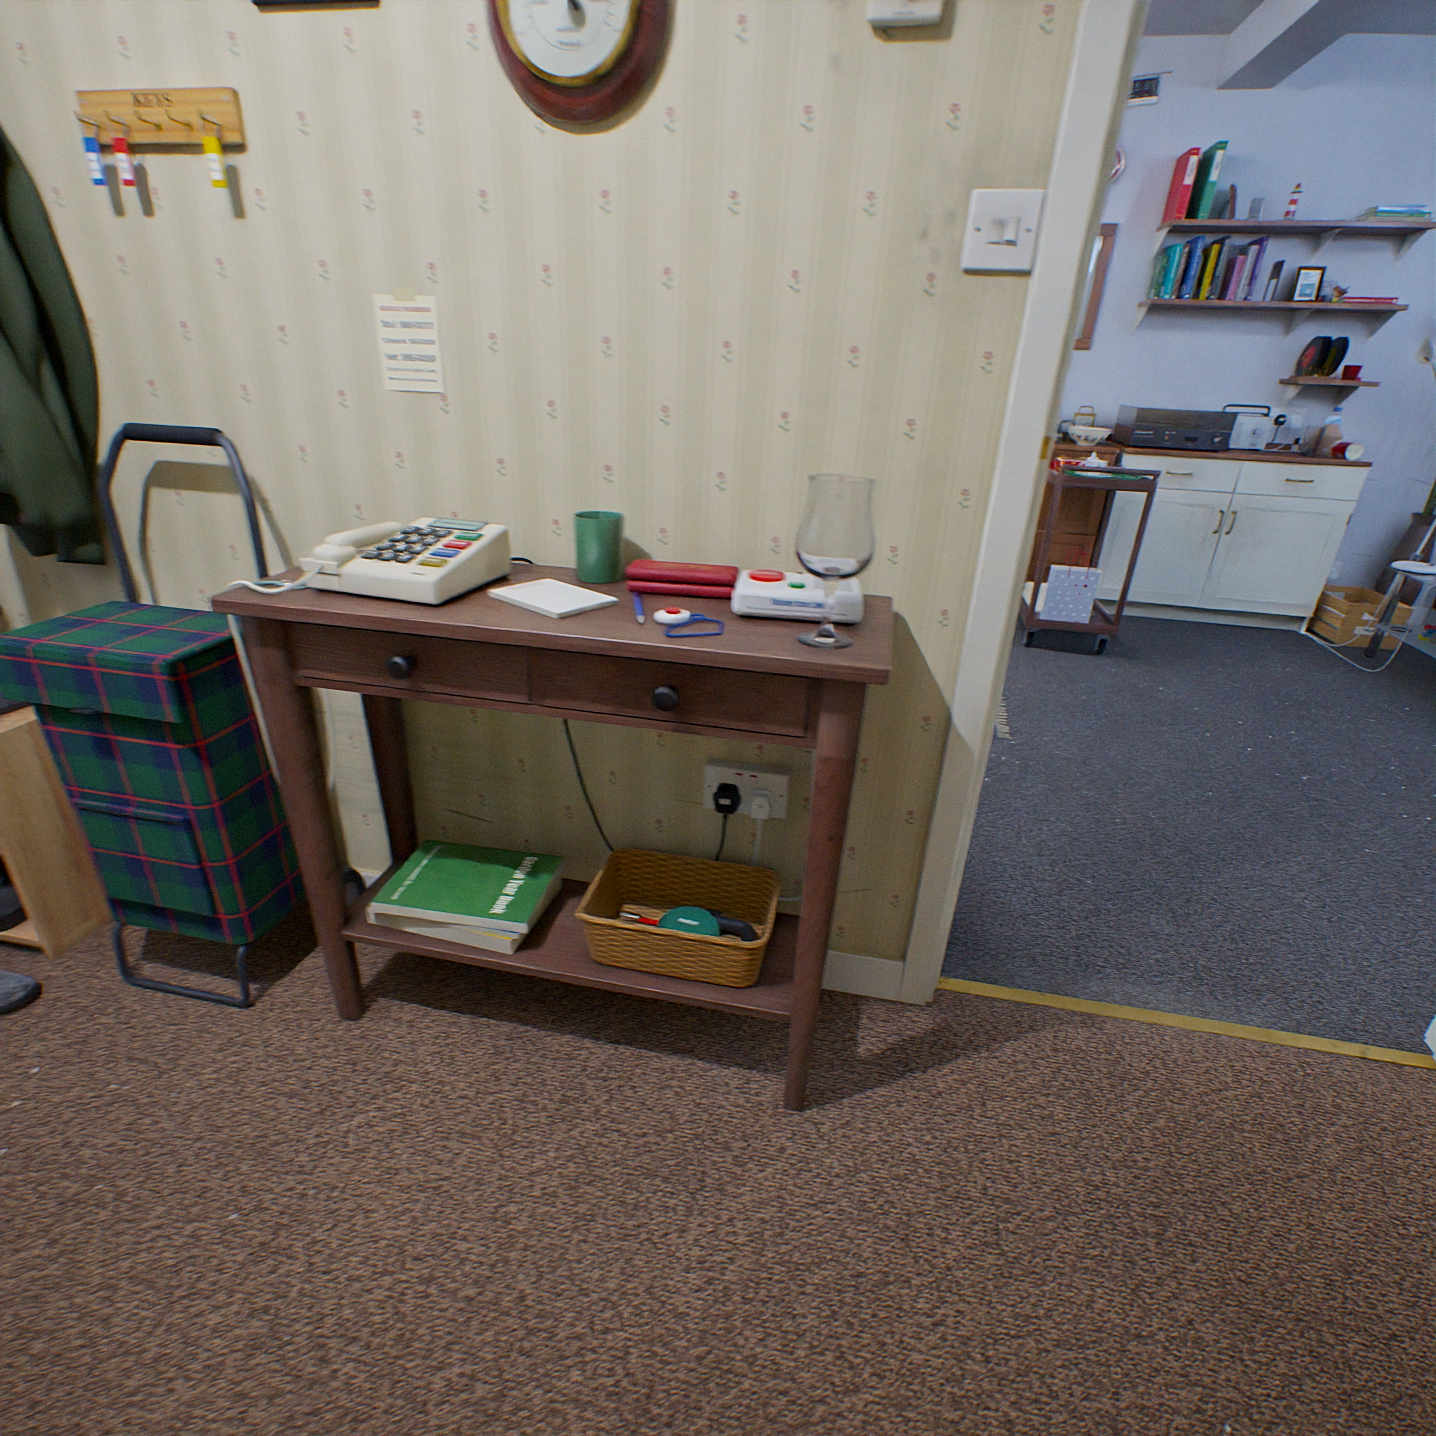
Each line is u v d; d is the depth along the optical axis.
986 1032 1.472
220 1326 0.977
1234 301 3.559
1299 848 2.098
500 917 1.301
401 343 1.212
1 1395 0.900
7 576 1.559
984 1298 1.044
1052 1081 1.374
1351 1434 0.922
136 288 1.262
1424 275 3.559
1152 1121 1.306
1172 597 3.963
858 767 1.359
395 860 1.544
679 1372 0.953
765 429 1.161
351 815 1.637
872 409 1.121
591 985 1.280
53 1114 1.233
